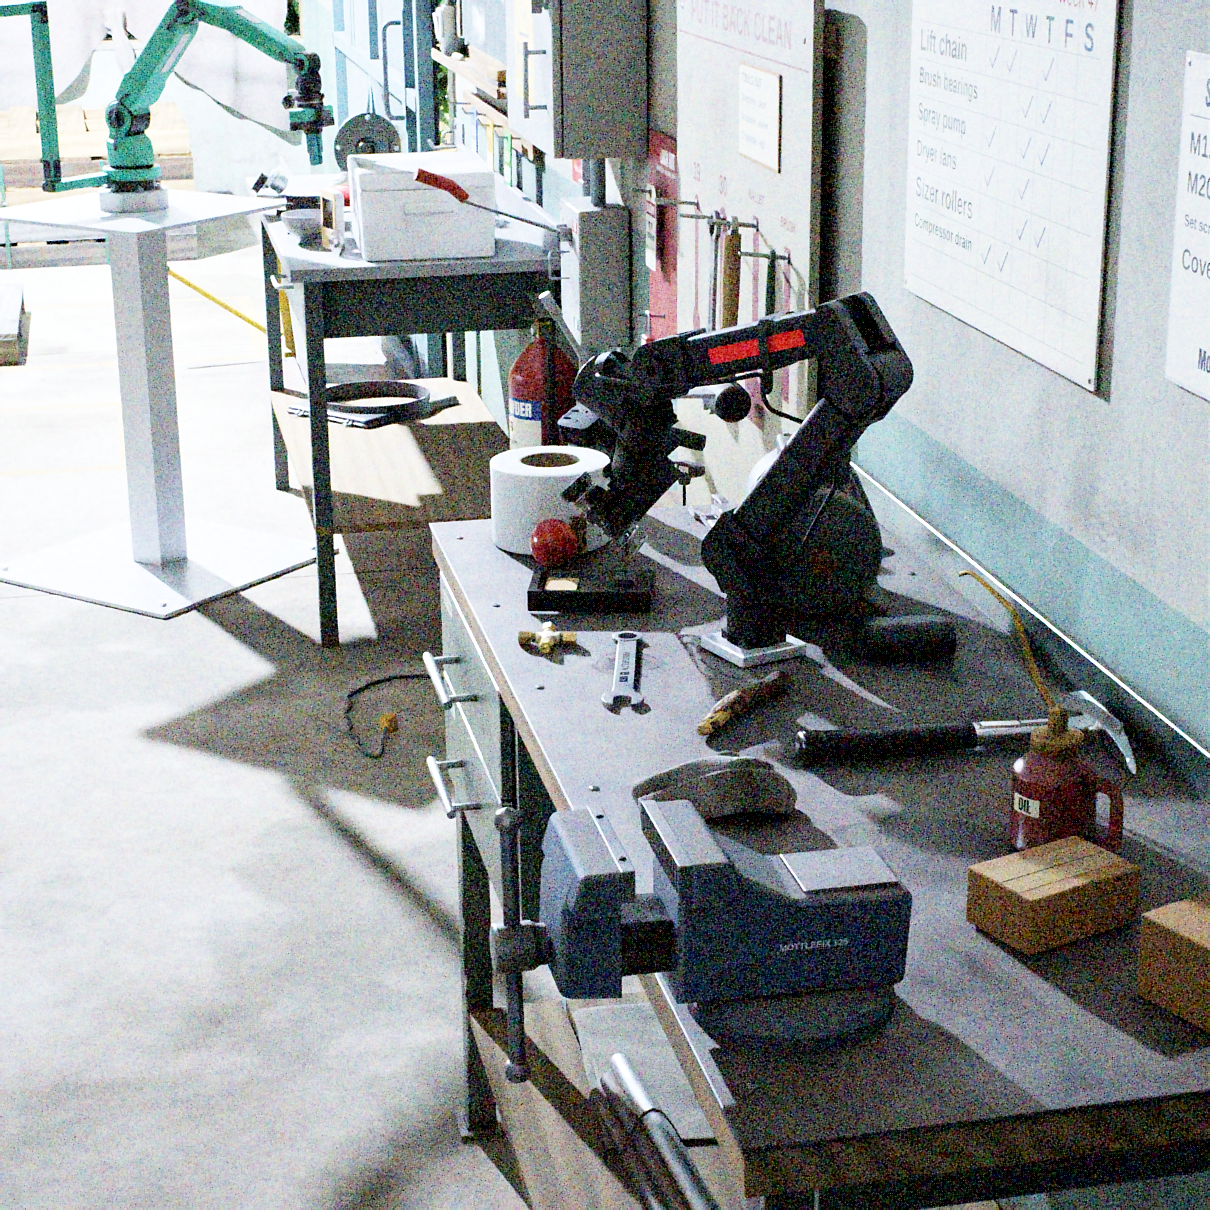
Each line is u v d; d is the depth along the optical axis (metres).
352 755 4.728
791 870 1.797
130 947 3.919
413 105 6.846
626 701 2.463
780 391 3.435
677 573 2.887
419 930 3.970
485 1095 3.329
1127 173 2.299
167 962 3.865
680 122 3.911
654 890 1.812
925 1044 1.762
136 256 5.668
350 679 5.154
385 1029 3.642
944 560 2.848
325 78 10.561
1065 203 2.433
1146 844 2.105
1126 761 2.256
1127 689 2.344
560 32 4.226
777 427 3.466
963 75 2.694
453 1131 3.354
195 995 3.754
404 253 5.133
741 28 3.495
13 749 4.776
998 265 2.631
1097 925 1.924
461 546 3.005
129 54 11.308
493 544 3.012
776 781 2.153
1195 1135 1.708
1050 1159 1.708
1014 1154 1.679
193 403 7.680
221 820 4.422
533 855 2.696
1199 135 2.125
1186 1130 1.705
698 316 3.888
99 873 4.200
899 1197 1.691
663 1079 3.078
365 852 4.277
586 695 2.481
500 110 5.880
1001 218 2.612
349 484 5.606
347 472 5.712
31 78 11.239
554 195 5.294
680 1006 1.822
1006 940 1.910
